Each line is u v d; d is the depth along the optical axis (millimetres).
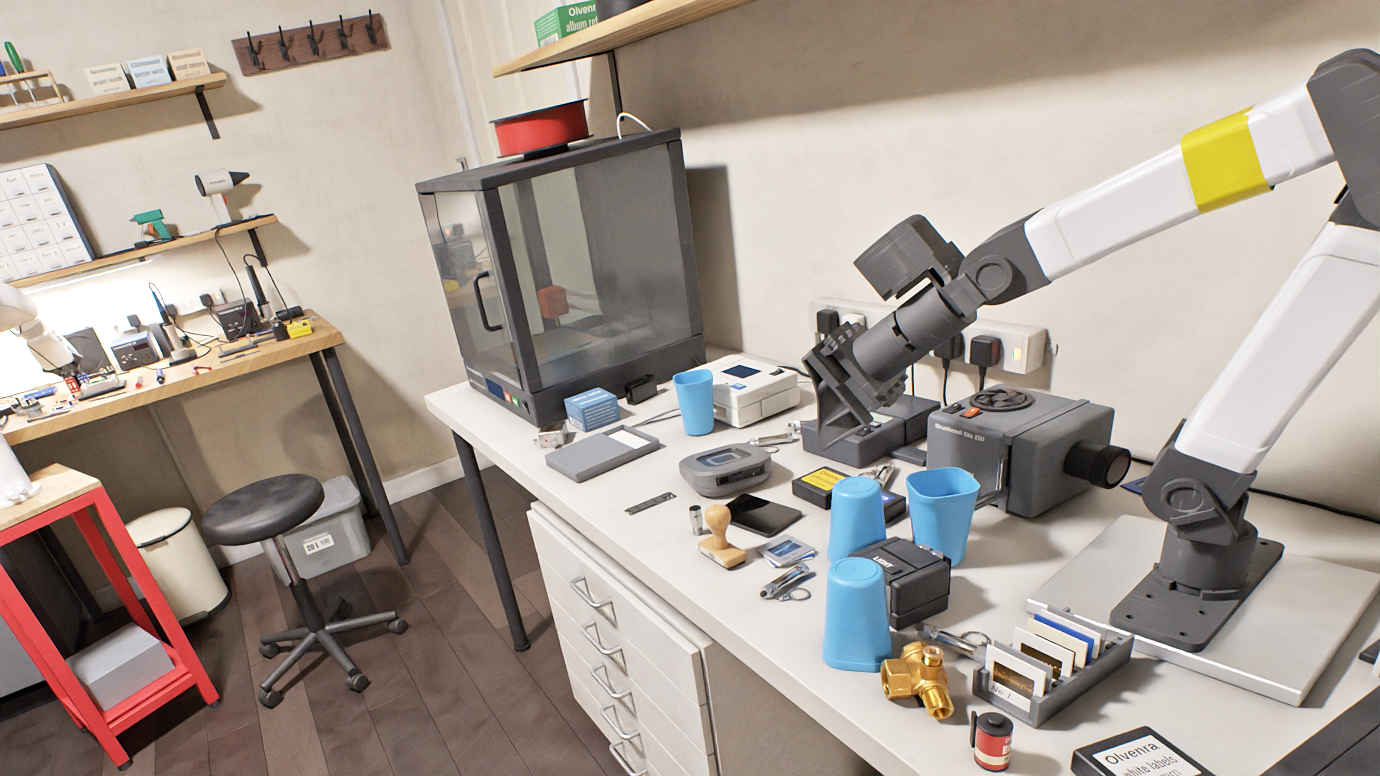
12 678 2290
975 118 987
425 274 2950
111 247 2493
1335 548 745
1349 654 634
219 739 2080
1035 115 920
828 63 1156
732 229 1504
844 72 1137
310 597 2203
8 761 2191
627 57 1597
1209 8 740
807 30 1168
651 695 1317
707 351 1673
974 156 1007
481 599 2423
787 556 912
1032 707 631
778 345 1512
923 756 633
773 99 1282
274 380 2856
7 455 1830
